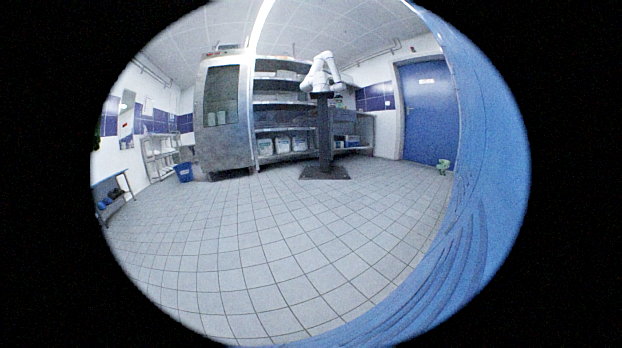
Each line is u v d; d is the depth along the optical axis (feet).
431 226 1.292
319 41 4.027
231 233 1.513
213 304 0.323
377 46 3.721
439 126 3.740
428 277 0.169
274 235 1.570
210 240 1.273
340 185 3.259
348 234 1.544
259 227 1.725
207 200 2.447
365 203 2.311
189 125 7.432
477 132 0.298
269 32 2.769
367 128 7.355
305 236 1.562
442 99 3.000
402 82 4.425
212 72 2.958
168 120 5.005
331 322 0.331
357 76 6.351
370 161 5.910
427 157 4.780
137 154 2.284
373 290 0.633
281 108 5.081
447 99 2.762
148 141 2.897
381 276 0.784
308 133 6.477
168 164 5.085
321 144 3.961
